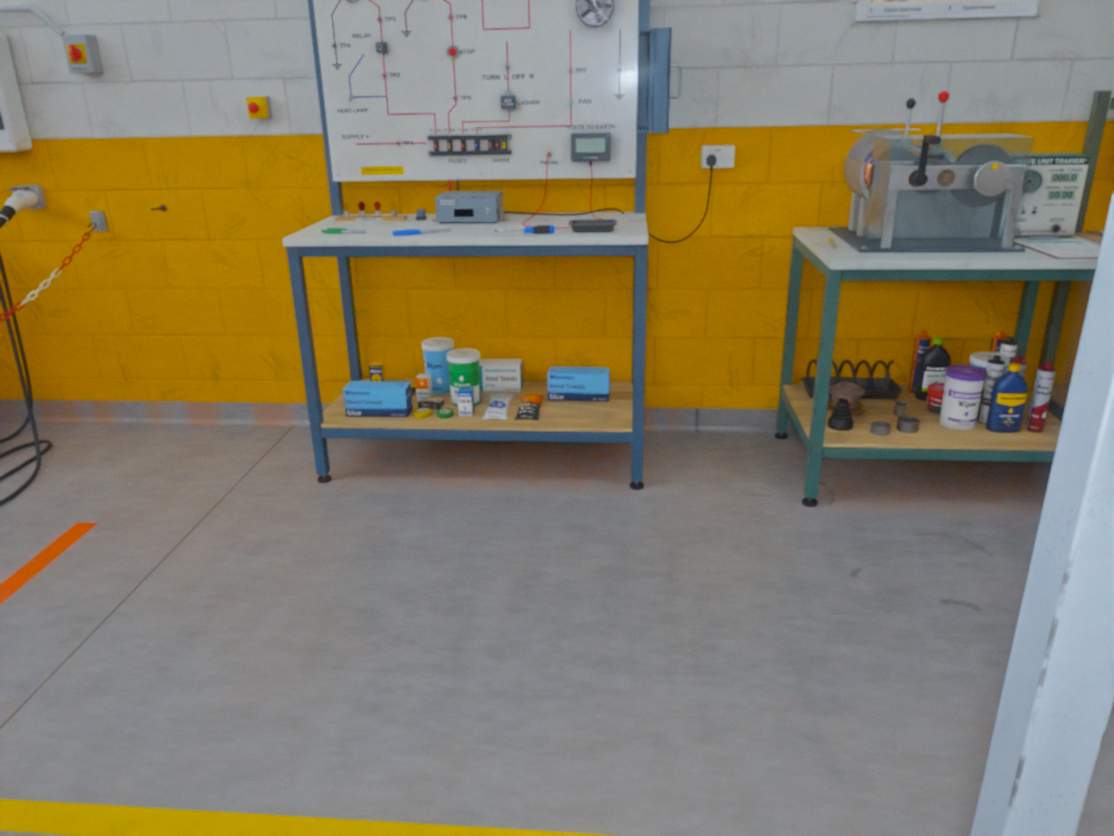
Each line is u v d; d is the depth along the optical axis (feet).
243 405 11.945
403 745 6.101
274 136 10.515
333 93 9.851
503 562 8.404
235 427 11.912
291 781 5.806
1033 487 9.679
